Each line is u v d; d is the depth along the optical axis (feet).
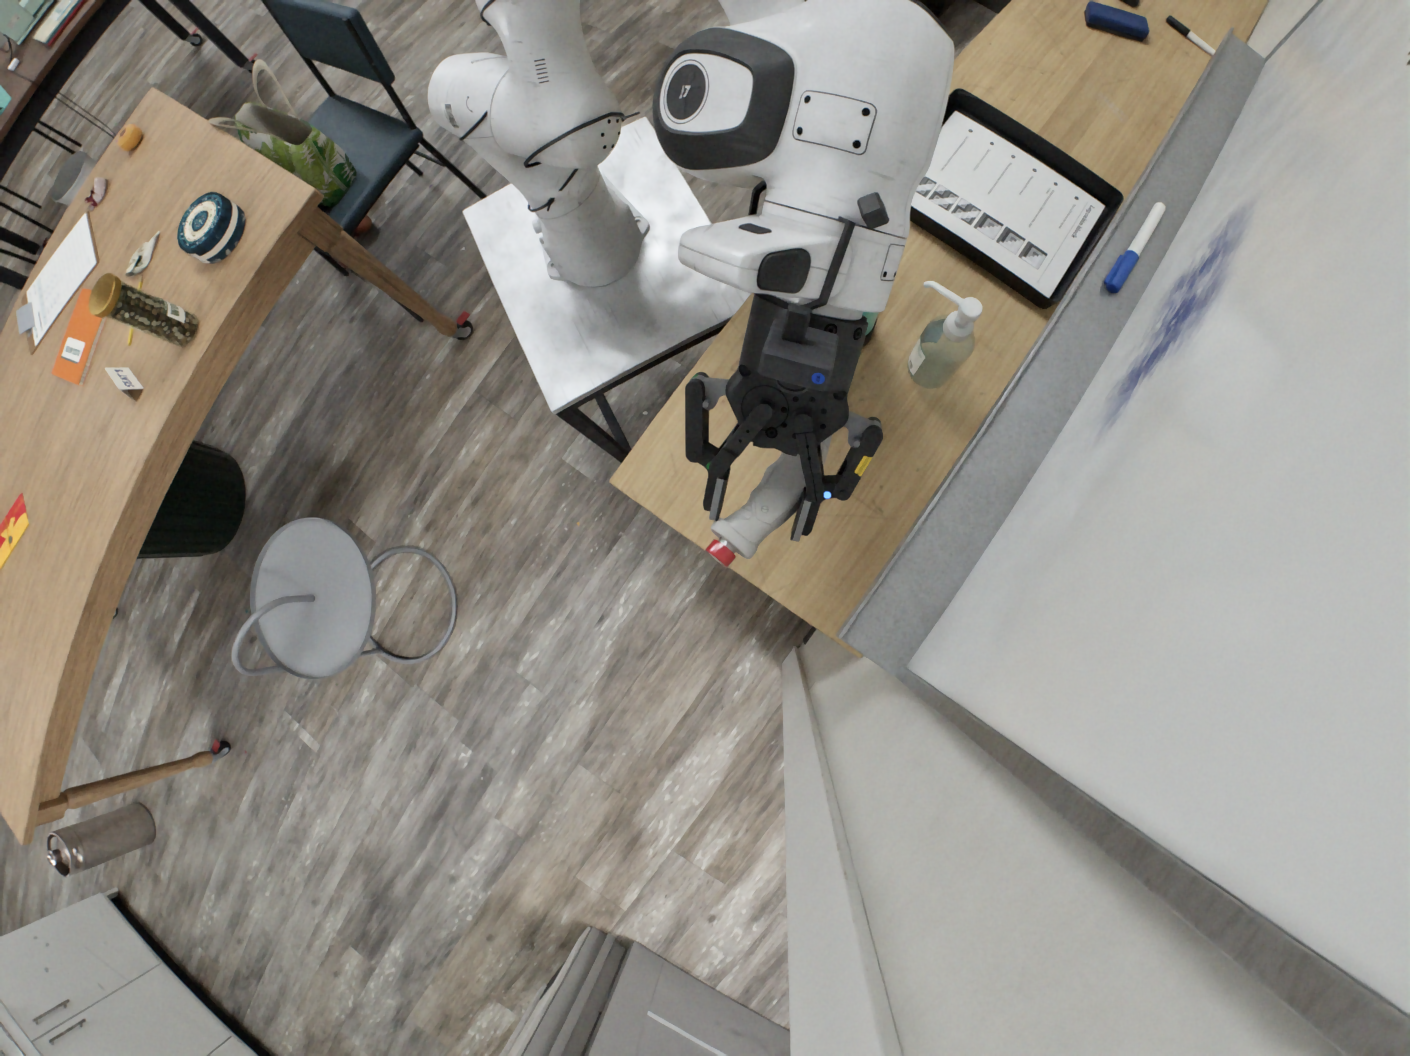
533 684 5.132
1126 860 0.483
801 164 0.923
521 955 5.031
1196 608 0.641
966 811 0.929
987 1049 0.521
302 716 5.103
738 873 5.078
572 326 2.918
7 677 2.630
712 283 2.929
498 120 1.732
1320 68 1.115
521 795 5.093
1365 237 0.643
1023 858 0.712
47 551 2.667
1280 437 0.653
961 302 1.907
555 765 5.106
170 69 5.417
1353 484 0.486
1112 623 0.805
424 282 5.267
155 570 5.146
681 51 0.892
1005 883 0.708
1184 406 0.985
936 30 0.778
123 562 2.977
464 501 5.189
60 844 3.850
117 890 4.964
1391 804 0.290
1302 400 0.642
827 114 0.849
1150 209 1.719
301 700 5.109
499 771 5.100
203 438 5.203
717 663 5.147
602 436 3.597
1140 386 1.266
